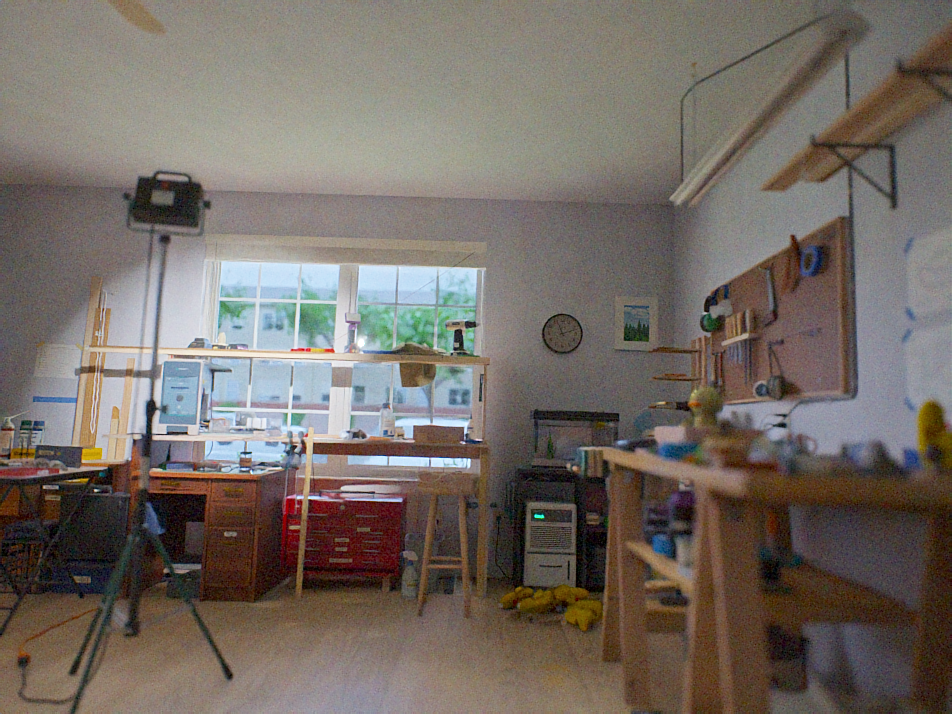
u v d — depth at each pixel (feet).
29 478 8.984
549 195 13.574
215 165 12.525
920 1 6.137
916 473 4.774
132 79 9.414
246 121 10.631
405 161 12.049
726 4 7.361
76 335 13.566
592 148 11.241
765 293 9.115
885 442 6.455
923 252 5.978
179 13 7.839
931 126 5.931
